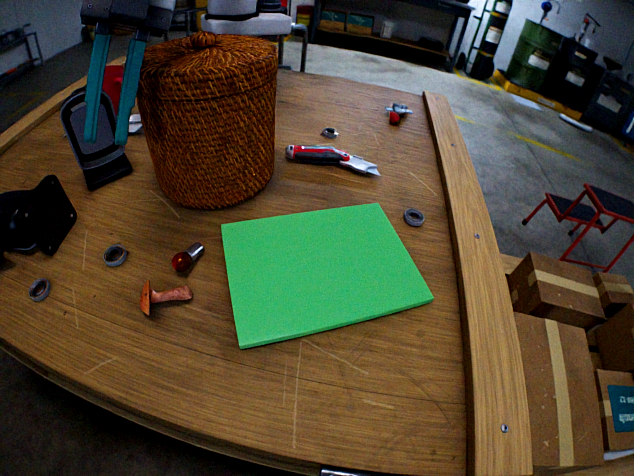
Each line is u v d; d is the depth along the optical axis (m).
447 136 0.626
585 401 0.614
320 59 3.203
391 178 0.523
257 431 0.253
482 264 0.391
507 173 2.037
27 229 0.294
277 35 3.867
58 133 0.541
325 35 4.110
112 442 0.756
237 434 0.249
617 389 0.650
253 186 0.432
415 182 0.525
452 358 0.319
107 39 0.203
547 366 0.682
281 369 0.295
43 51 3.098
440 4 2.971
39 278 0.317
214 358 0.294
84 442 0.732
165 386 0.267
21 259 0.329
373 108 0.710
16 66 2.745
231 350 0.302
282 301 0.333
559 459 0.519
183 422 0.248
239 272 0.352
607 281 1.094
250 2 0.522
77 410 0.792
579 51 2.881
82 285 0.322
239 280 0.344
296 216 0.421
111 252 0.353
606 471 0.671
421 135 0.648
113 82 0.540
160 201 0.429
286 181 0.486
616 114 3.271
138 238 0.380
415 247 0.423
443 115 0.702
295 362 0.302
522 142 2.475
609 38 2.949
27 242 0.323
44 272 0.324
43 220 0.319
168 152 0.353
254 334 0.305
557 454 0.527
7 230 0.300
